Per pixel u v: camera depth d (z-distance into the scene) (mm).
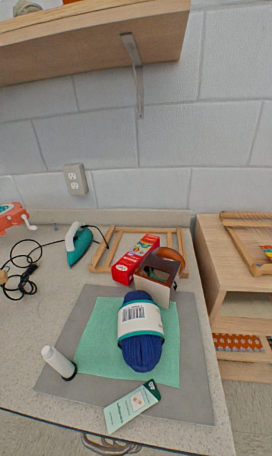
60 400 239
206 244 476
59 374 260
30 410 229
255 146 504
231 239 486
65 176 610
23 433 632
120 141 555
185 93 456
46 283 452
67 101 505
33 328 341
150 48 345
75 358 281
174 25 267
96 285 426
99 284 443
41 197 724
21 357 293
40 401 238
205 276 493
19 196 738
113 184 646
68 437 622
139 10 239
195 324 324
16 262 535
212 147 525
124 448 266
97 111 514
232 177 568
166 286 310
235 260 409
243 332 477
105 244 559
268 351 601
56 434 630
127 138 546
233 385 739
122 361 275
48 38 278
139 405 222
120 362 273
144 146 554
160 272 390
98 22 253
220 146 520
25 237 671
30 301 402
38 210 720
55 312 374
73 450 591
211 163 553
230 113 466
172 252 385
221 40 383
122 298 388
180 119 495
